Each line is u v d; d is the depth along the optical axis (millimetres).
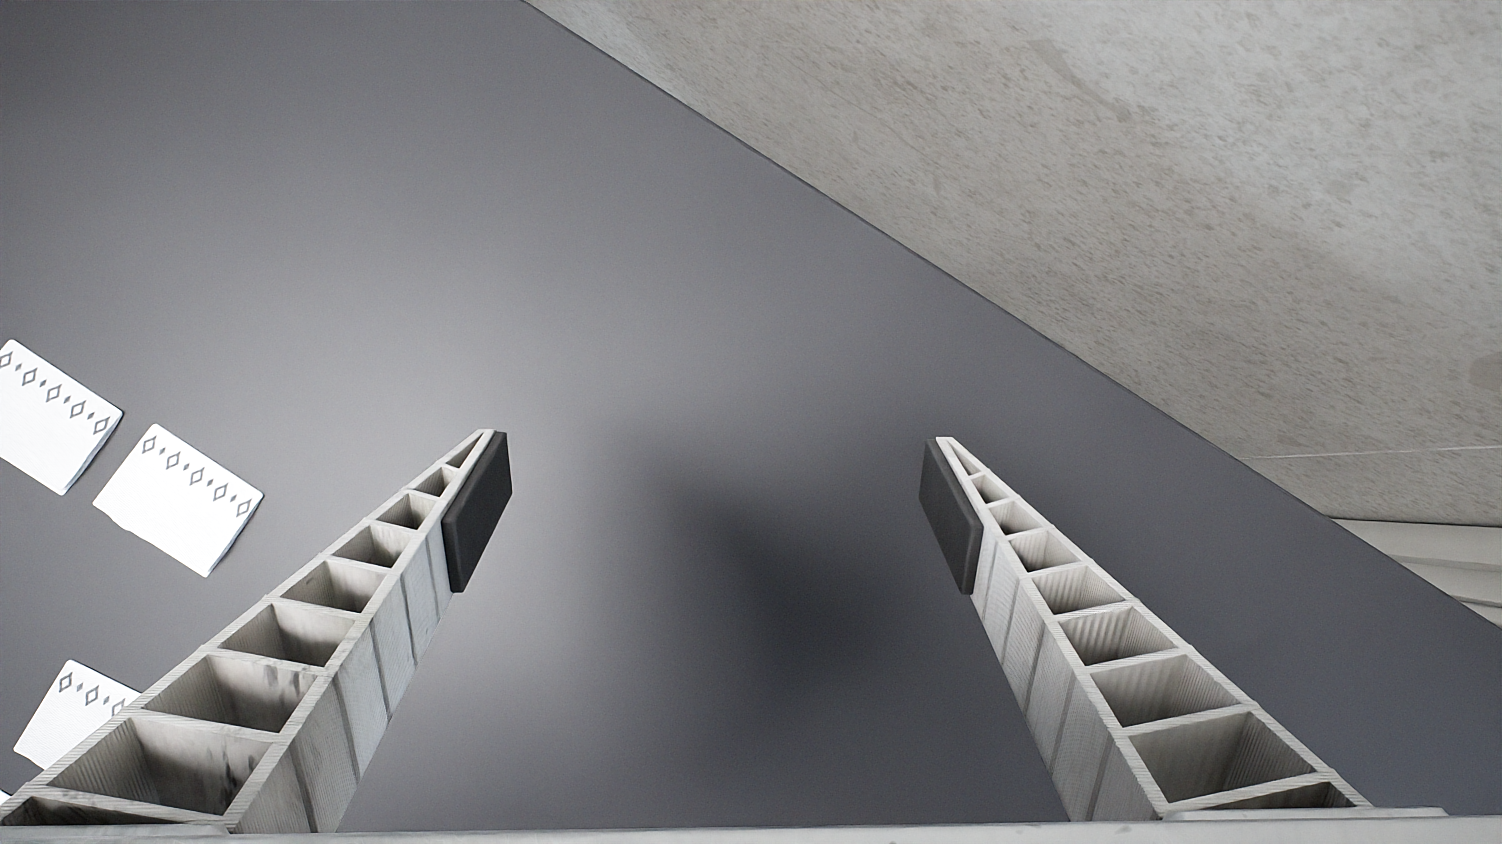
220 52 230
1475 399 477
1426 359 468
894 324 250
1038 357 255
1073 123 449
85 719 216
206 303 226
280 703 90
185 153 227
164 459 222
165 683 85
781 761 239
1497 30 285
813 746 241
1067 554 118
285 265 229
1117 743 83
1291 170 394
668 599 238
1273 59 344
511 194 238
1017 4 394
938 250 688
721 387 242
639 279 241
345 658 90
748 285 245
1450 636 268
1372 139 353
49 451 218
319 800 84
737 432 242
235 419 225
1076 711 92
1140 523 256
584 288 239
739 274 245
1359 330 477
